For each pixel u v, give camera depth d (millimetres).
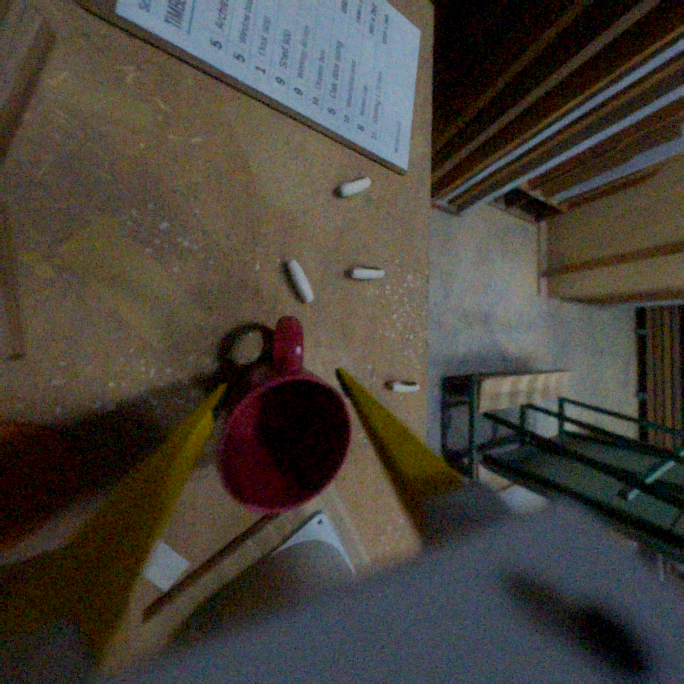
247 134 211
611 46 703
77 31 163
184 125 190
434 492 61
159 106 183
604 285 1803
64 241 158
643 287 1636
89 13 166
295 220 229
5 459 137
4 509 136
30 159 152
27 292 150
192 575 184
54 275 156
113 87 171
